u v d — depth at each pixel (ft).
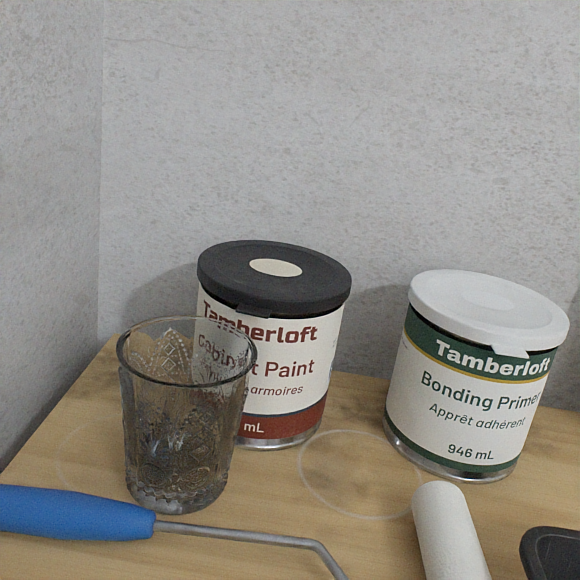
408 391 1.414
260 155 1.699
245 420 1.360
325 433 1.498
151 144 1.715
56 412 1.422
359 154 1.674
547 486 1.430
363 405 1.641
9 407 1.421
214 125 1.679
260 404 1.342
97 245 1.829
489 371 1.279
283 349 1.293
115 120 1.698
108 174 1.758
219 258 1.418
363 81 1.602
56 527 1.048
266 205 1.751
